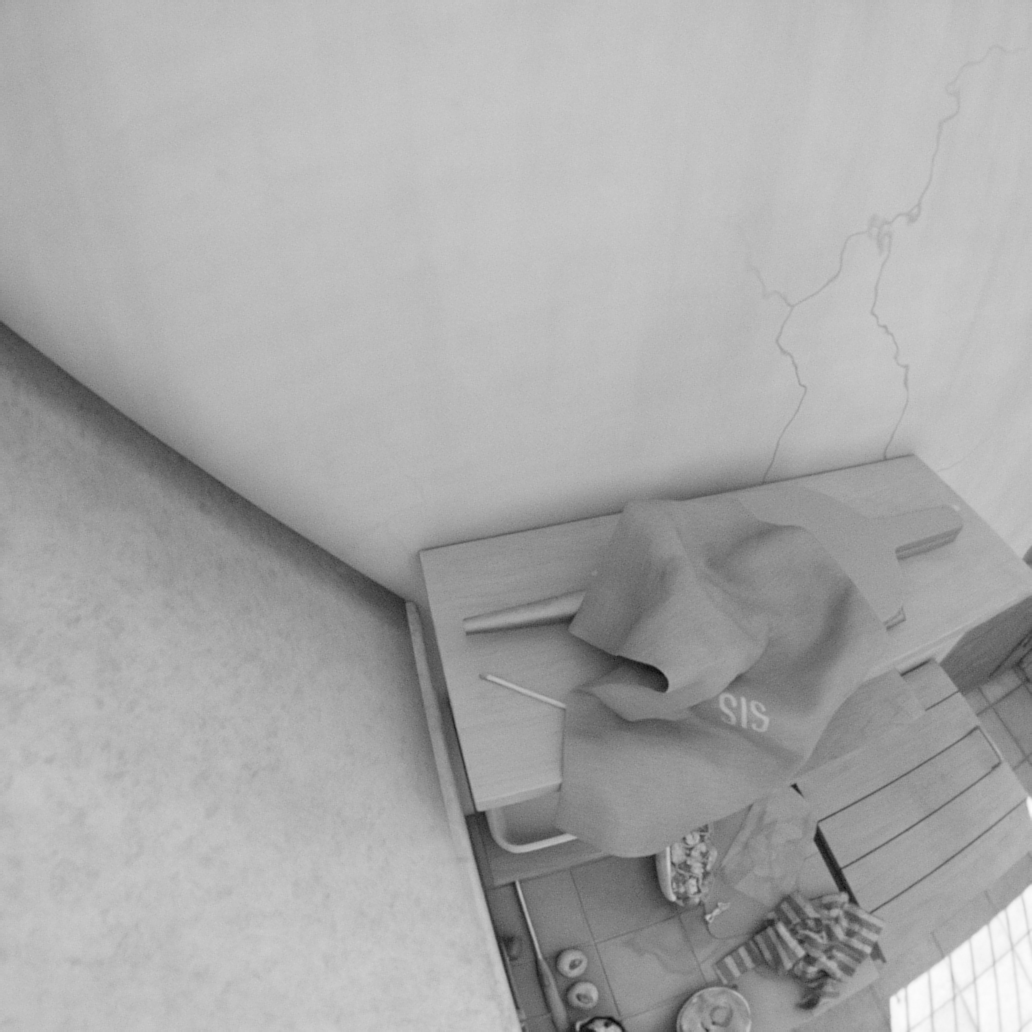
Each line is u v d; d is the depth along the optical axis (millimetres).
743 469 506
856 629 326
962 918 1240
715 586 374
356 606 429
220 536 339
